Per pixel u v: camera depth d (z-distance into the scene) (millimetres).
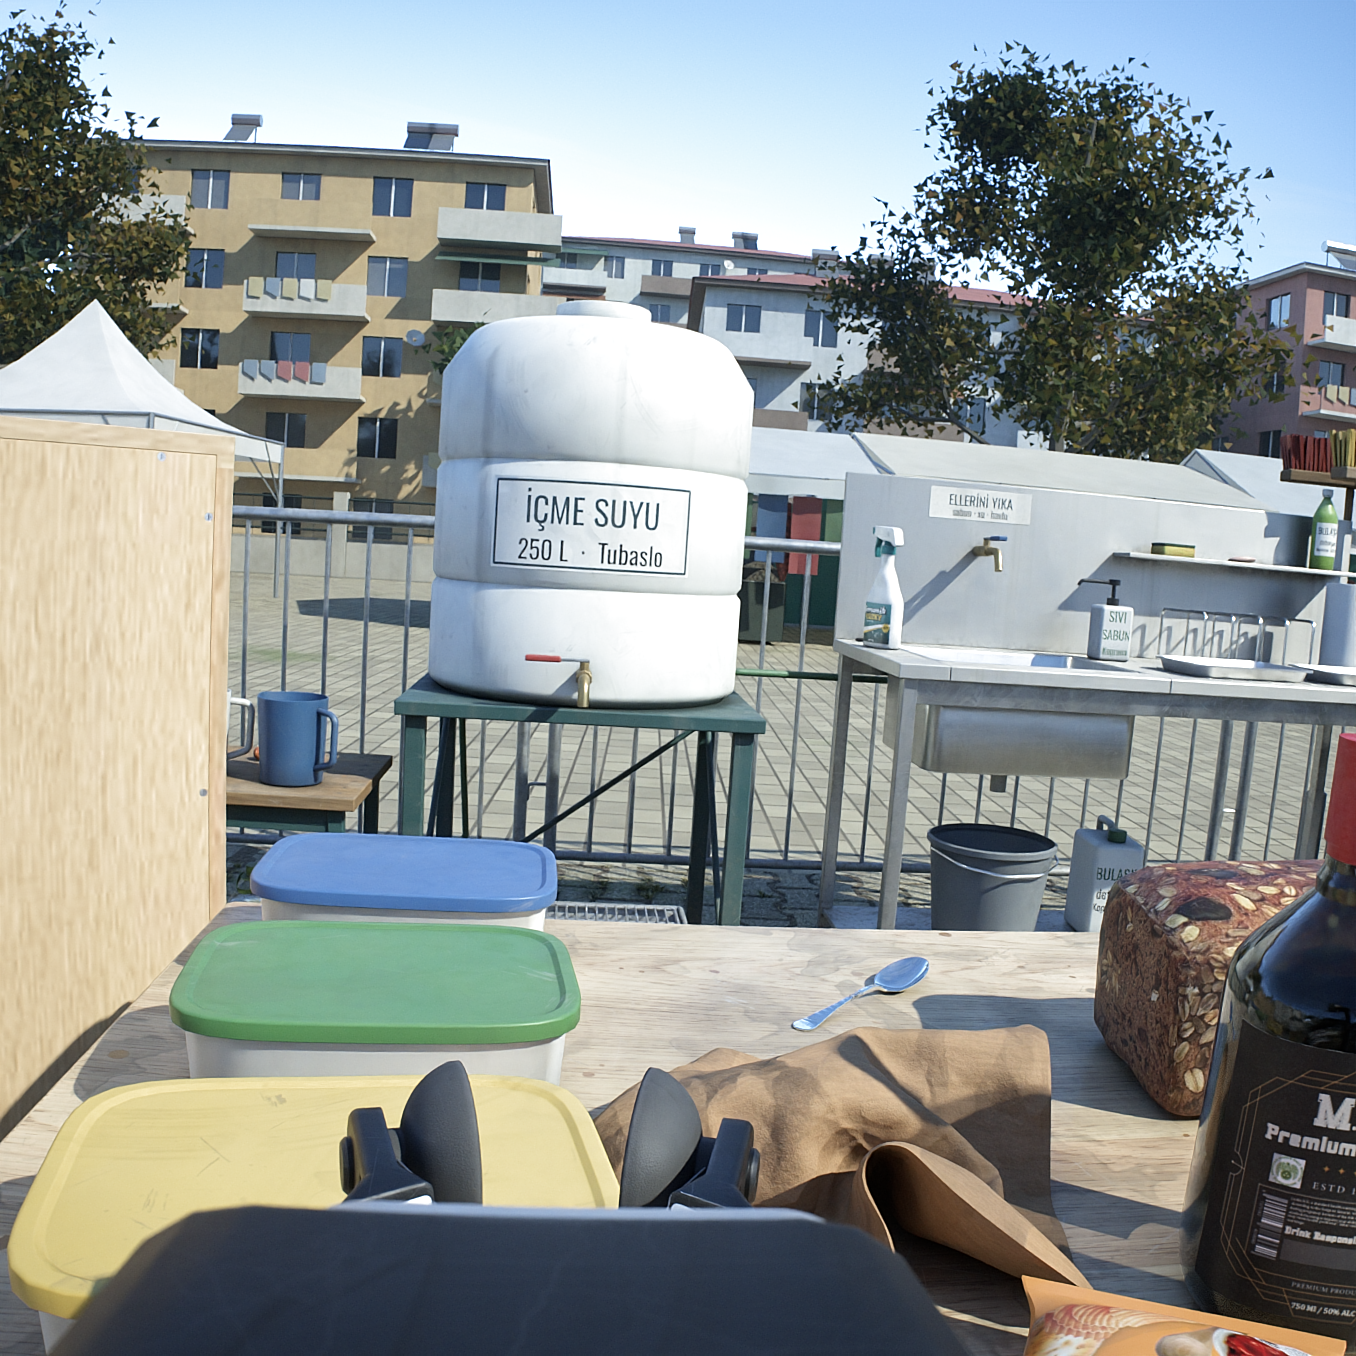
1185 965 565
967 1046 520
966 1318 407
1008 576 2842
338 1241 63
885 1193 468
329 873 694
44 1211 317
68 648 854
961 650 2745
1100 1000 667
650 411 2287
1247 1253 387
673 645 2379
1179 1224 473
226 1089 410
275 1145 375
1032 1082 507
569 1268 62
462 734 2852
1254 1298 385
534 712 2316
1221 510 2870
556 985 544
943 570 2826
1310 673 2518
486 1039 488
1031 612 2857
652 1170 222
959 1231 416
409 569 3295
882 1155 459
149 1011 629
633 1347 53
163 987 665
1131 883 649
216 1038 474
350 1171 223
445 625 2448
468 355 2381
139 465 873
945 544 2819
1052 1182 510
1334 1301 374
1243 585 2898
